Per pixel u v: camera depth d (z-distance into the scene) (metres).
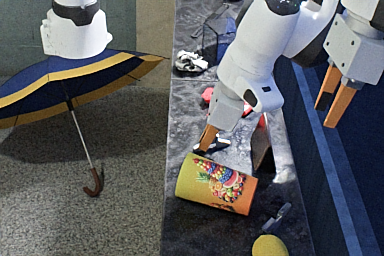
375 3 0.662
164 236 0.853
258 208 0.902
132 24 2.688
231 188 0.866
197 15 1.572
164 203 0.919
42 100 2.534
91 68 1.935
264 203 0.912
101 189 2.175
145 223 2.010
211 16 1.542
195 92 1.220
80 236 1.955
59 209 2.076
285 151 1.033
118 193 2.154
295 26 0.938
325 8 0.943
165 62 2.765
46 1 2.707
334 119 0.739
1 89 2.032
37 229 1.984
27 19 2.768
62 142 2.444
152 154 2.365
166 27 2.673
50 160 2.334
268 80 0.932
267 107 0.891
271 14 0.858
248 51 0.894
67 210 2.072
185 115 1.144
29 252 1.887
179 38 1.449
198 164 0.896
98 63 1.965
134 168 2.286
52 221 2.021
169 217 0.889
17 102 2.435
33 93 2.478
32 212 2.061
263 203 0.913
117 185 2.195
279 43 0.876
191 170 0.888
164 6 2.622
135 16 2.666
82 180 2.222
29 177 2.238
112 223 2.011
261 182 0.959
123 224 2.006
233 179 0.874
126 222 2.015
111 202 2.109
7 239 1.939
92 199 2.125
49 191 2.165
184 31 1.484
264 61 0.896
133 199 2.123
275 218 0.881
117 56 1.992
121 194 2.149
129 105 2.698
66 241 1.934
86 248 1.905
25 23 2.780
